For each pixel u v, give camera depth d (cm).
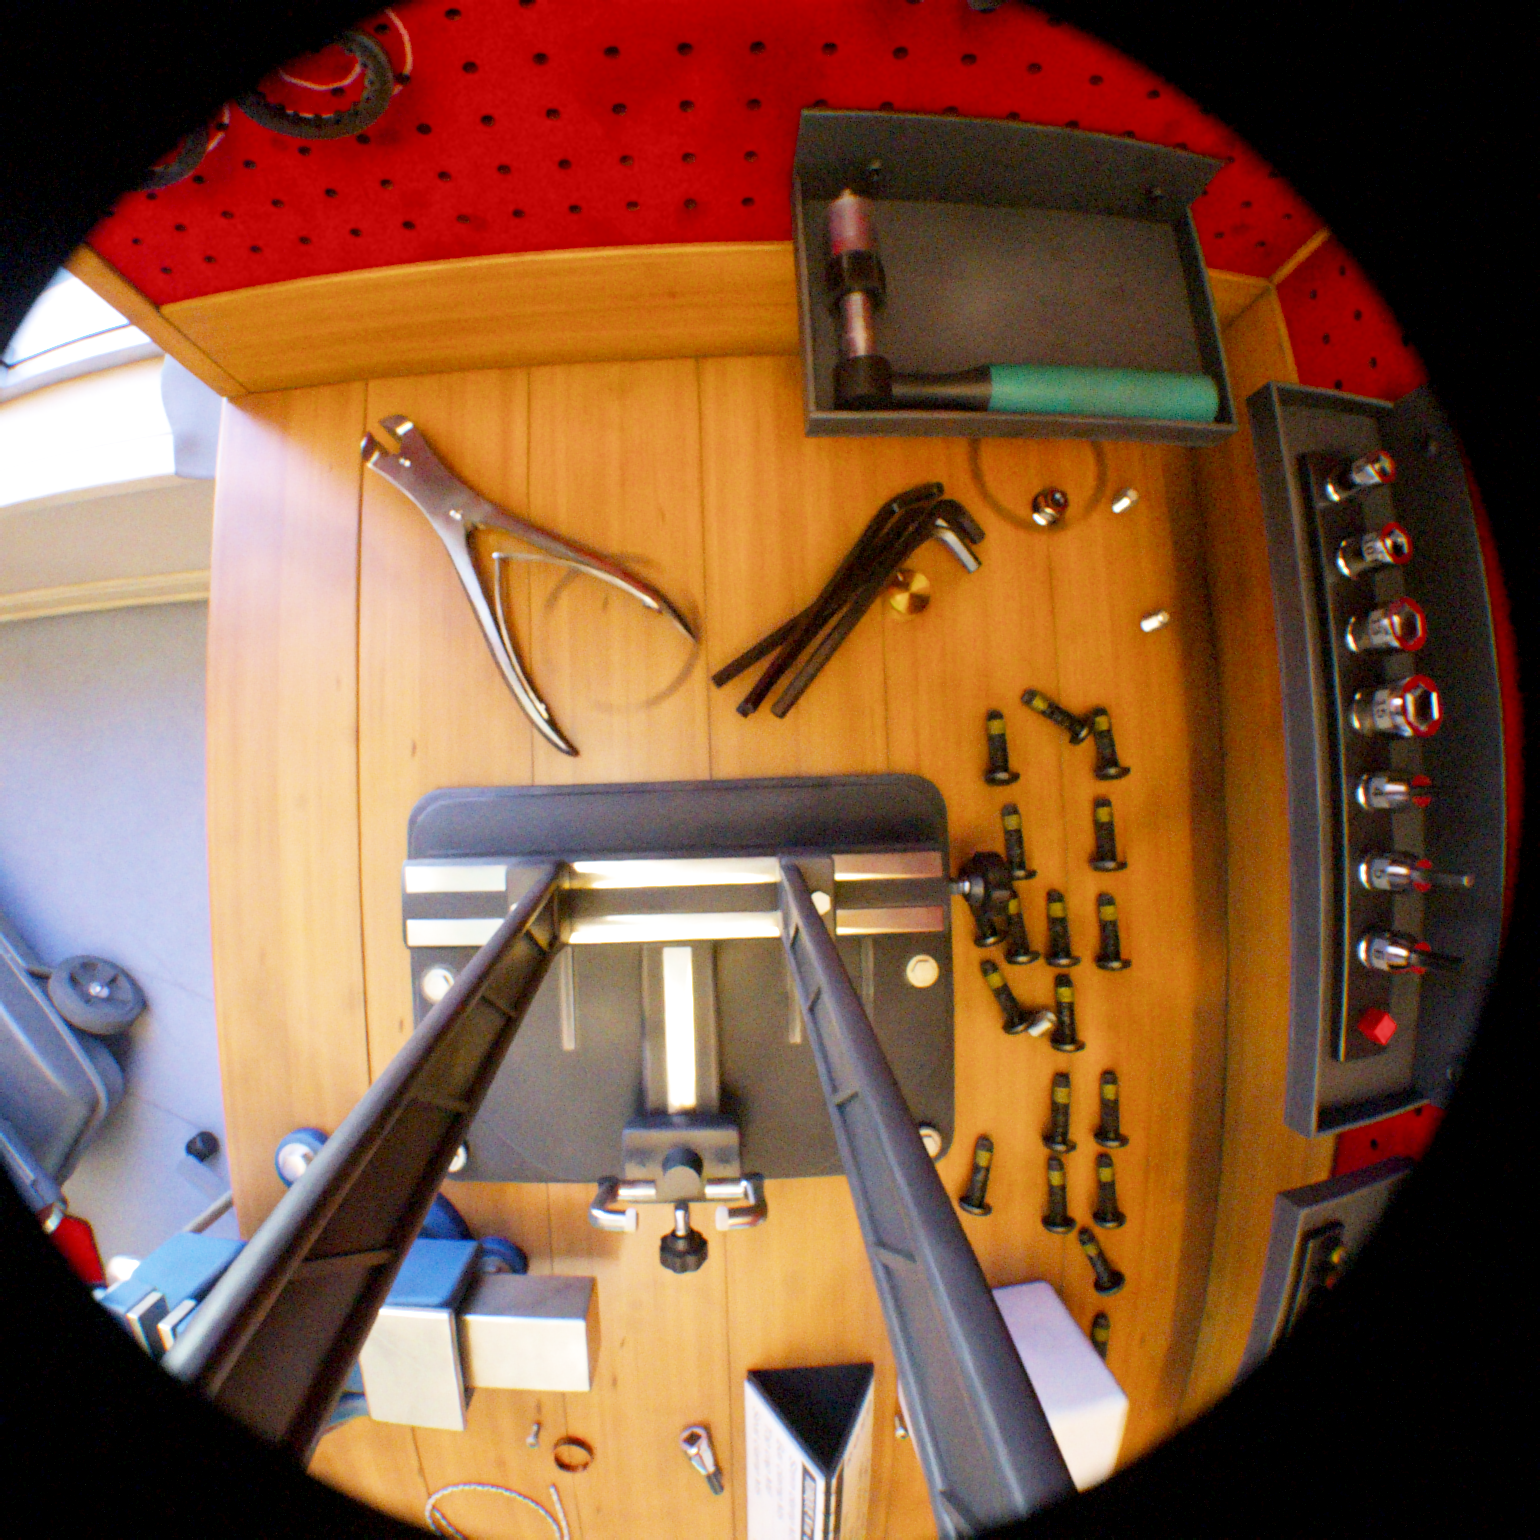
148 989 124.5
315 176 25.1
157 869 125.5
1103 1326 36.9
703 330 37.5
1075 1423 27.3
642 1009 35.8
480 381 40.2
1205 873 39.0
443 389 40.1
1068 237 28.2
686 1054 35.5
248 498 39.9
